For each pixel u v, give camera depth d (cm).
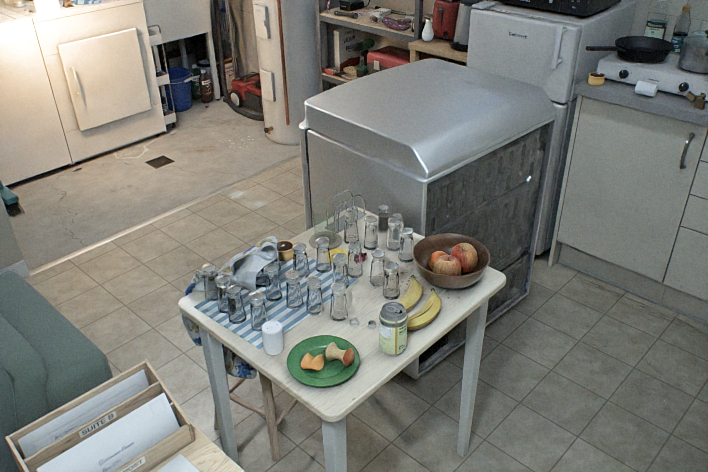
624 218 273.3
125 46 402.1
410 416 233.9
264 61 409.6
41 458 113.1
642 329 271.8
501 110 224.5
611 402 238.2
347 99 232.9
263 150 426.6
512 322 276.7
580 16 267.2
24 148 382.2
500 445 222.5
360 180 221.5
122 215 358.0
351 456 219.6
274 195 374.6
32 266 317.8
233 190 380.5
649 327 272.8
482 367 254.3
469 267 176.5
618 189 269.8
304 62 404.3
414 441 224.5
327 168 232.8
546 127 245.1
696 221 252.6
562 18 265.1
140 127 433.2
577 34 255.9
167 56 488.8
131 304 291.3
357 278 180.5
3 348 146.0
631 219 271.2
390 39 398.5
